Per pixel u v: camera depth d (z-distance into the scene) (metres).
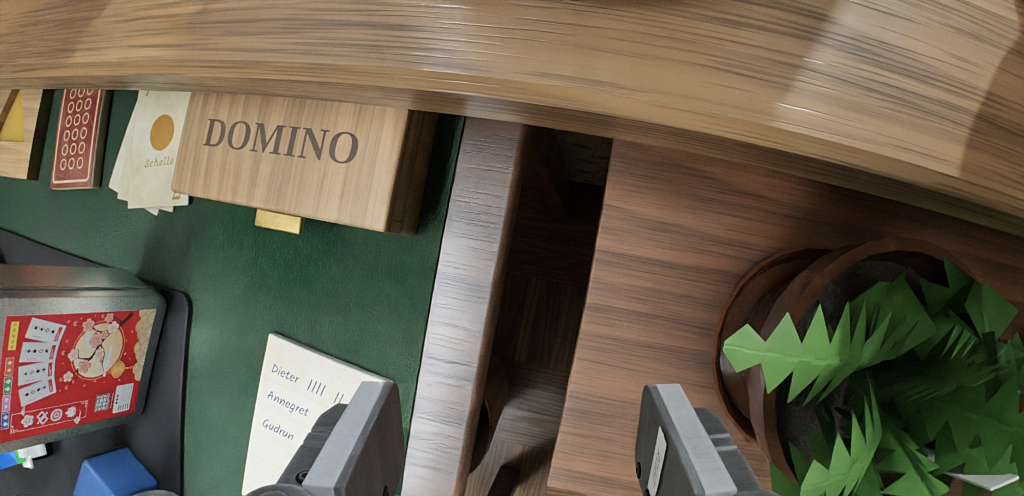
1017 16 0.095
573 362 0.348
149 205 0.287
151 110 0.289
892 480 0.213
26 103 0.307
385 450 0.093
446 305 0.259
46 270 0.218
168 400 0.283
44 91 0.305
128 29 0.142
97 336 0.232
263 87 0.147
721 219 0.332
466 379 0.257
